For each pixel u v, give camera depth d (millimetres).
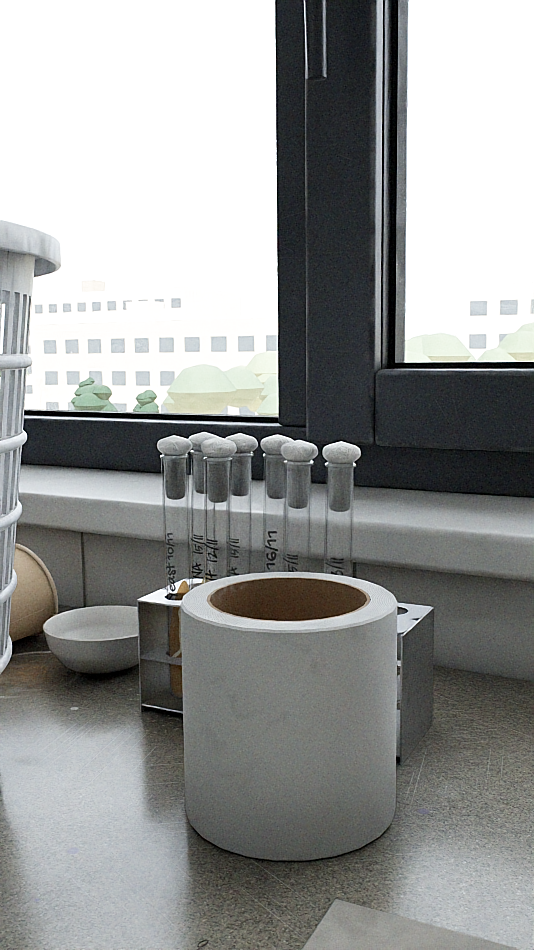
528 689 571
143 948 327
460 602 608
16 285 414
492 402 678
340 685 375
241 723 377
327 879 369
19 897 359
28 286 434
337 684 374
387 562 604
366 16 689
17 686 587
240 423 826
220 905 352
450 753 482
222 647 377
